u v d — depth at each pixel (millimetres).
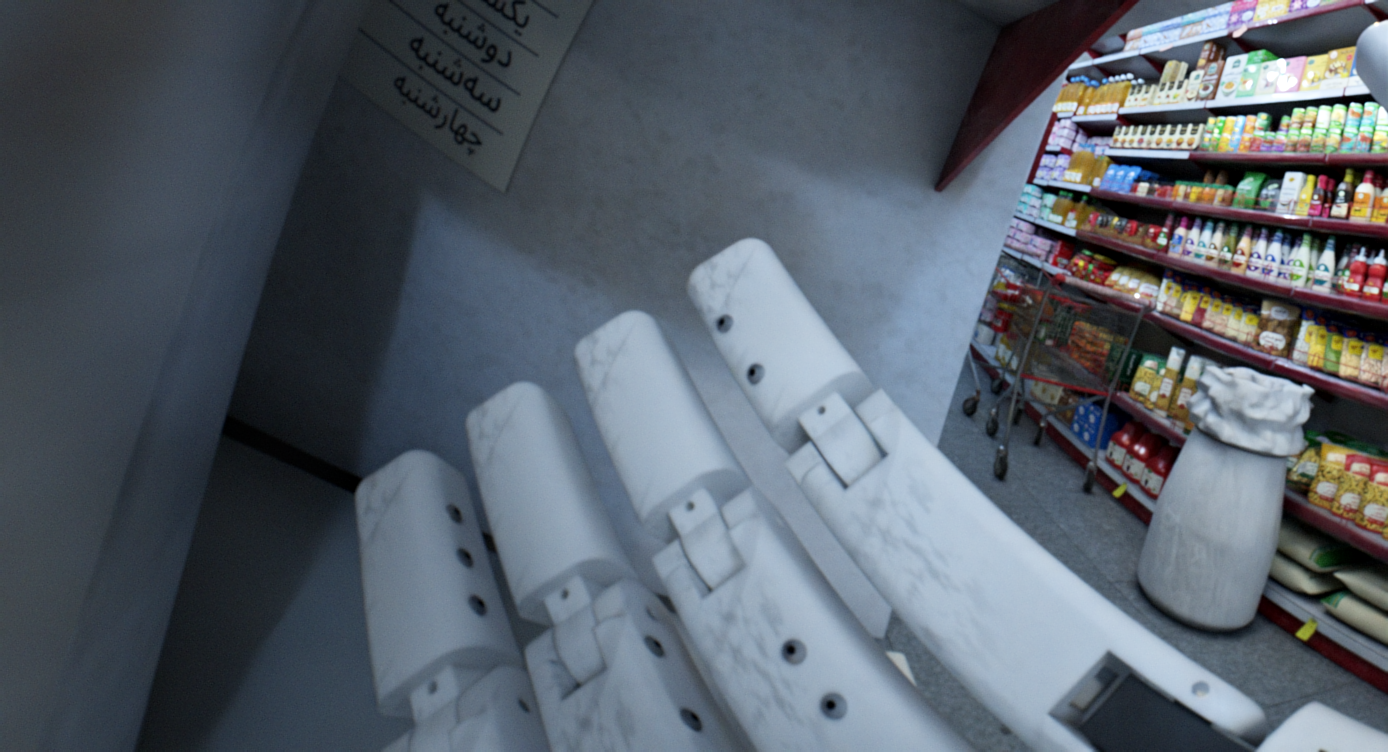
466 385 115
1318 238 2478
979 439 2580
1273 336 2364
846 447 52
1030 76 232
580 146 175
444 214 128
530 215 155
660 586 139
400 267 108
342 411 71
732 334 58
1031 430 3008
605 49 189
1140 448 2498
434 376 106
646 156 193
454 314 120
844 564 196
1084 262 3643
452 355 114
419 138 125
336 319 81
